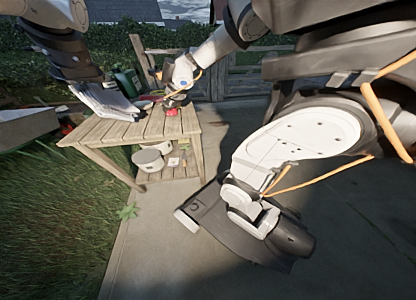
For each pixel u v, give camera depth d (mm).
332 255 735
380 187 1073
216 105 2689
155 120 647
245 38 313
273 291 633
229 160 1372
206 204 816
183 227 869
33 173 1288
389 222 863
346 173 1197
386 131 125
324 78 1746
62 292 645
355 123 130
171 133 546
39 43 258
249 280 664
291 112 168
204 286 651
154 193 1079
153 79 2272
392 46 96
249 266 707
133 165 1335
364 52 105
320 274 675
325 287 639
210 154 1457
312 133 150
